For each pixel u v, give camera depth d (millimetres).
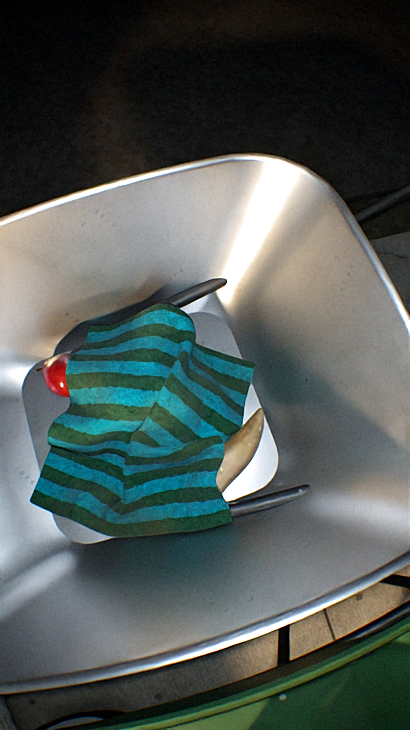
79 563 553
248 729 482
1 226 496
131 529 590
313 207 546
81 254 574
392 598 839
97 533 592
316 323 576
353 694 500
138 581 480
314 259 563
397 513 433
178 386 570
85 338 686
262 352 671
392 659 477
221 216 602
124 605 433
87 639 378
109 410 545
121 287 645
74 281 605
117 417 545
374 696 488
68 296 622
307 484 585
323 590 368
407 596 839
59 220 521
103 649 358
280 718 489
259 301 667
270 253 623
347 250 515
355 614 829
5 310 598
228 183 561
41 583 508
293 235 585
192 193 558
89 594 470
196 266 663
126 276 632
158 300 691
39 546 560
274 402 652
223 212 597
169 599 428
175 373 573
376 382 502
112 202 529
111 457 620
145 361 584
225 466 576
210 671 783
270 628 347
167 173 525
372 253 490
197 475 584
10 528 550
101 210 532
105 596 460
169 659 335
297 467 614
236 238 631
